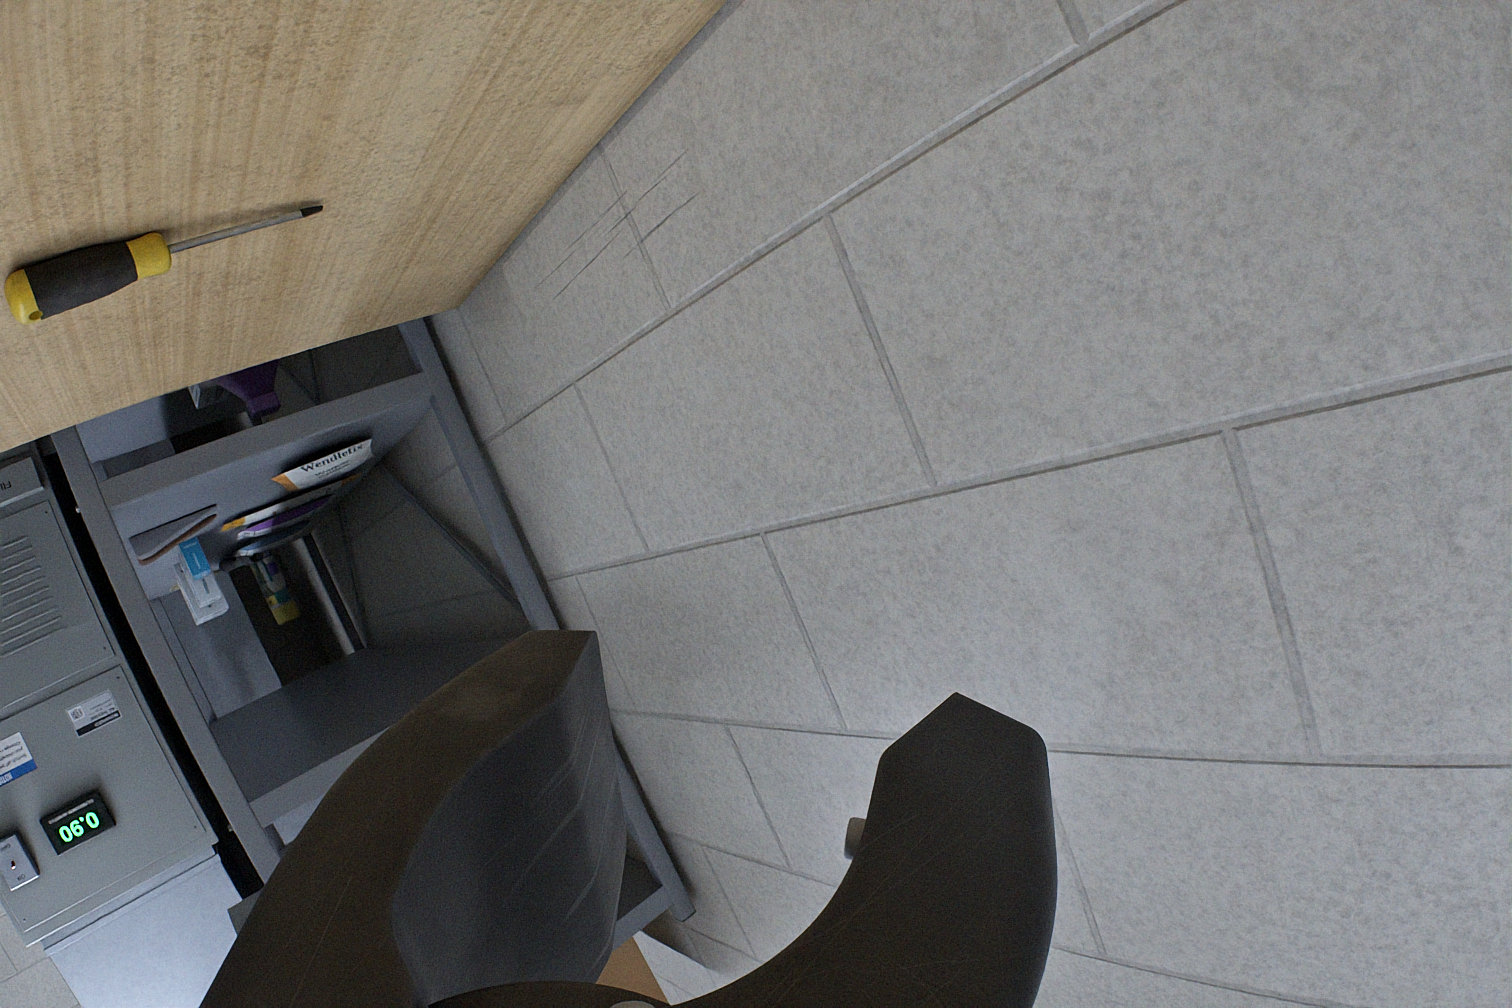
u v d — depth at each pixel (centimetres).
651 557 87.8
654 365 73.9
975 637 58.5
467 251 78.9
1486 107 26.1
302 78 39.2
